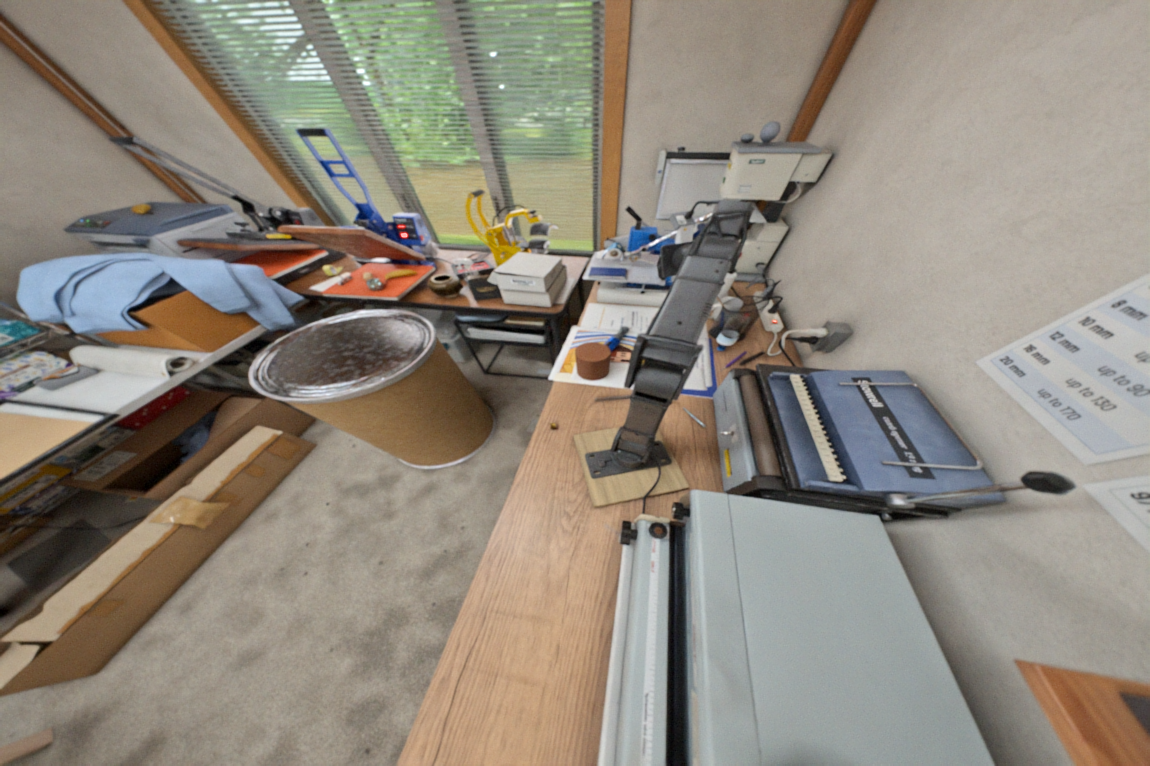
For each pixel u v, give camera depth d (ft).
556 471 2.325
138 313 3.548
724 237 1.537
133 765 2.964
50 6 4.208
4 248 4.751
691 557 1.514
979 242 1.700
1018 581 1.309
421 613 3.795
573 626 1.656
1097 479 1.146
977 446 1.542
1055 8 1.538
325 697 3.280
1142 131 1.186
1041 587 1.240
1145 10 1.233
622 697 1.302
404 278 5.046
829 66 3.463
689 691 1.248
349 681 3.366
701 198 4.692
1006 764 1.250
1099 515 1.127
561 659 1.562
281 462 5.035
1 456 2.991
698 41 3.590
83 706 3.254
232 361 6.068
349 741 3.056
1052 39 1.528
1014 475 1.382
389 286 4.848
